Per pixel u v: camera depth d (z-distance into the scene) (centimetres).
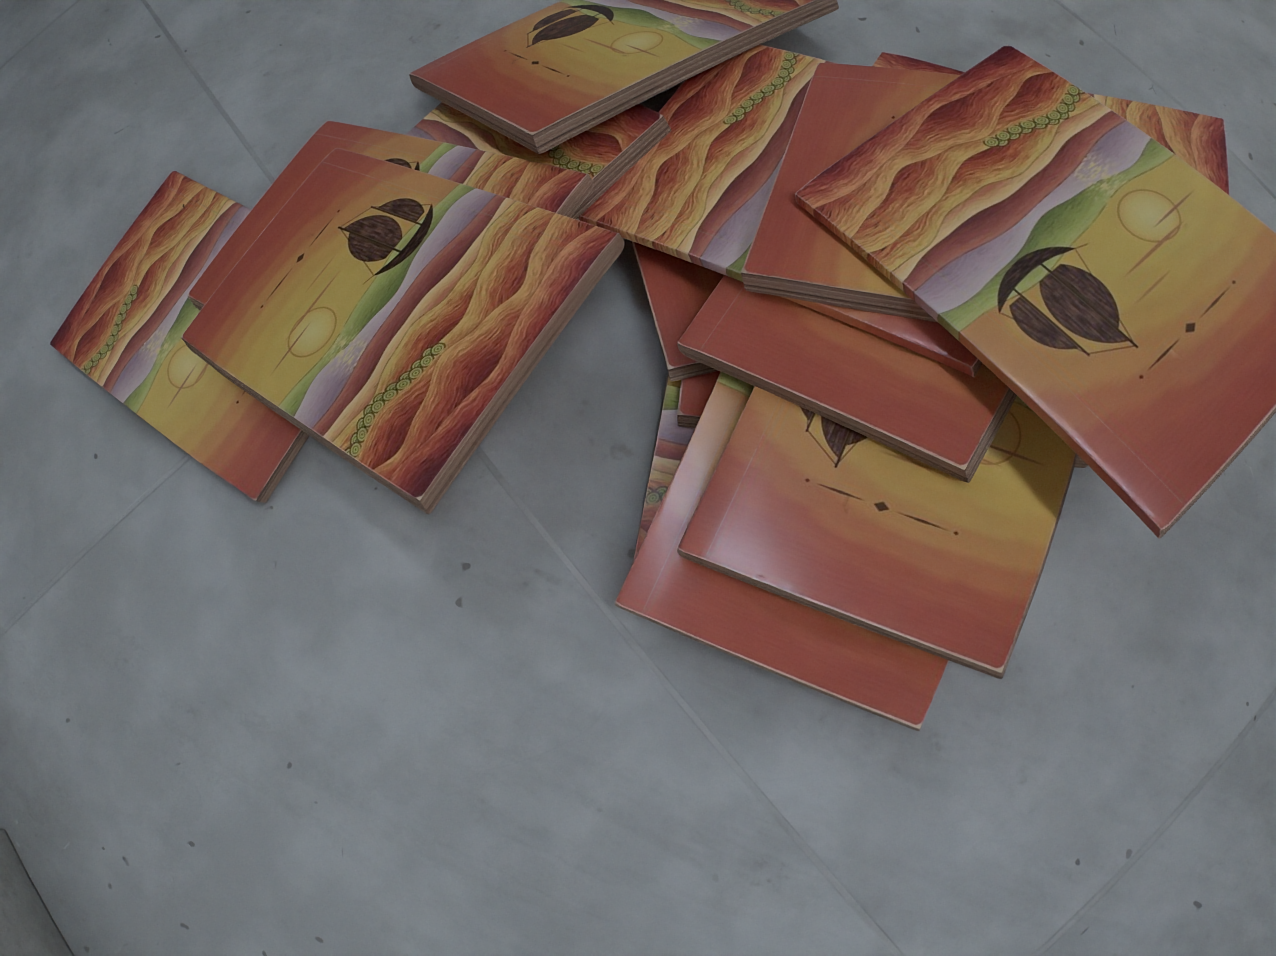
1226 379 27.0
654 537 37.6
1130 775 36.9
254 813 40.7
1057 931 35.1
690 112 43.1
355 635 42.9
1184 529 39.9
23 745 42.8
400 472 35.1
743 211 39.3
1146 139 32.0
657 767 39.7
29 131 56.6
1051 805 37.0
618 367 45.4
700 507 36.1
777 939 36.8
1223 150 31.7
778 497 35.4
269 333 41.4
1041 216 32.1
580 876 38.6
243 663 43.0
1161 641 38.5
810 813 38.4
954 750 38.4
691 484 38.0
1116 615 39.2
